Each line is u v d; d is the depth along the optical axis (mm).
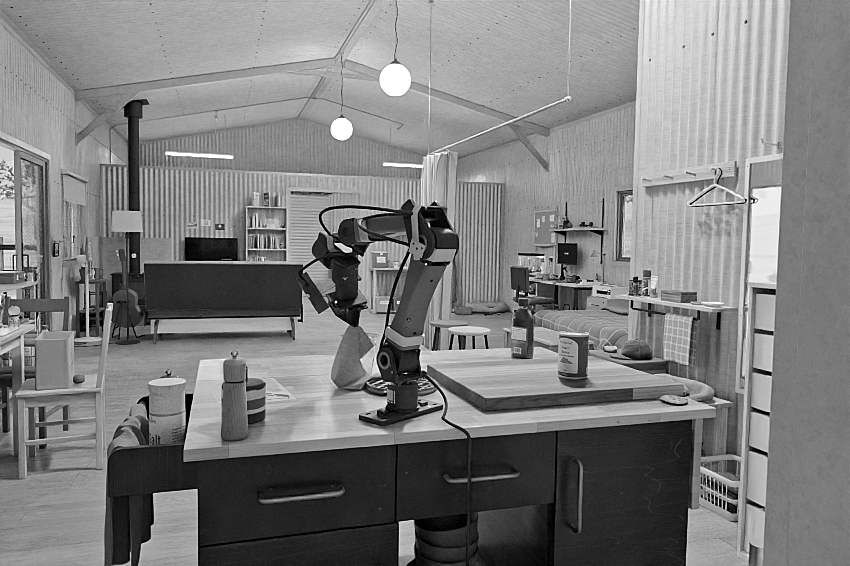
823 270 332
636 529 1438
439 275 1265
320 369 1767
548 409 1385
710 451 3492
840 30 323
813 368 338
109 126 10674
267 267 7767
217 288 7656
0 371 3712
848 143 319
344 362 1559
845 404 321
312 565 1213
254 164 13607
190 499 3070
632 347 3709
